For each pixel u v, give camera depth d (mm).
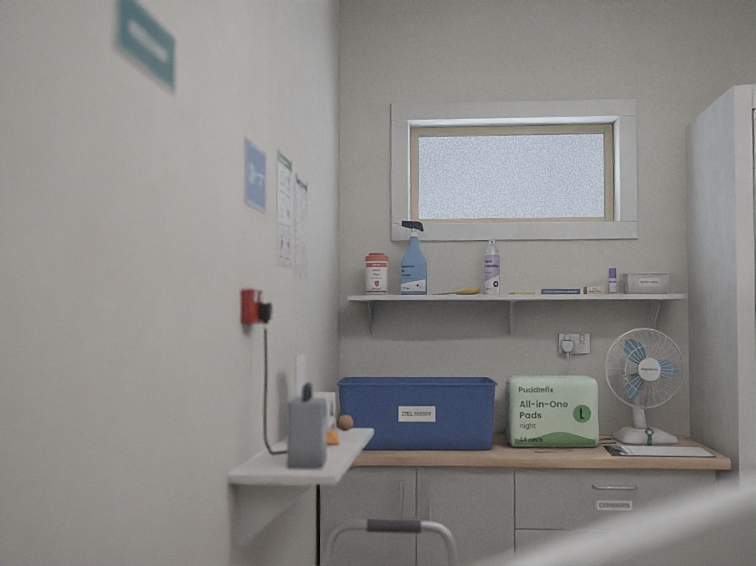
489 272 3412
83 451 1156
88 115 1176
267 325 2061
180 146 1562
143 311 1377
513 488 2924
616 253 3509
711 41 3504
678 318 3481
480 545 2927
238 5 1977
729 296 2941
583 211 3681
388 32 3613
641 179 3510
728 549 501
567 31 3553
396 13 3613
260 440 2173
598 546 525
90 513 1177
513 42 3570
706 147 3208
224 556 1839
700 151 3288
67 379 1110
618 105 3509
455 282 3559
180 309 1558
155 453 1428
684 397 3470
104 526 1223
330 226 3357
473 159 3726
